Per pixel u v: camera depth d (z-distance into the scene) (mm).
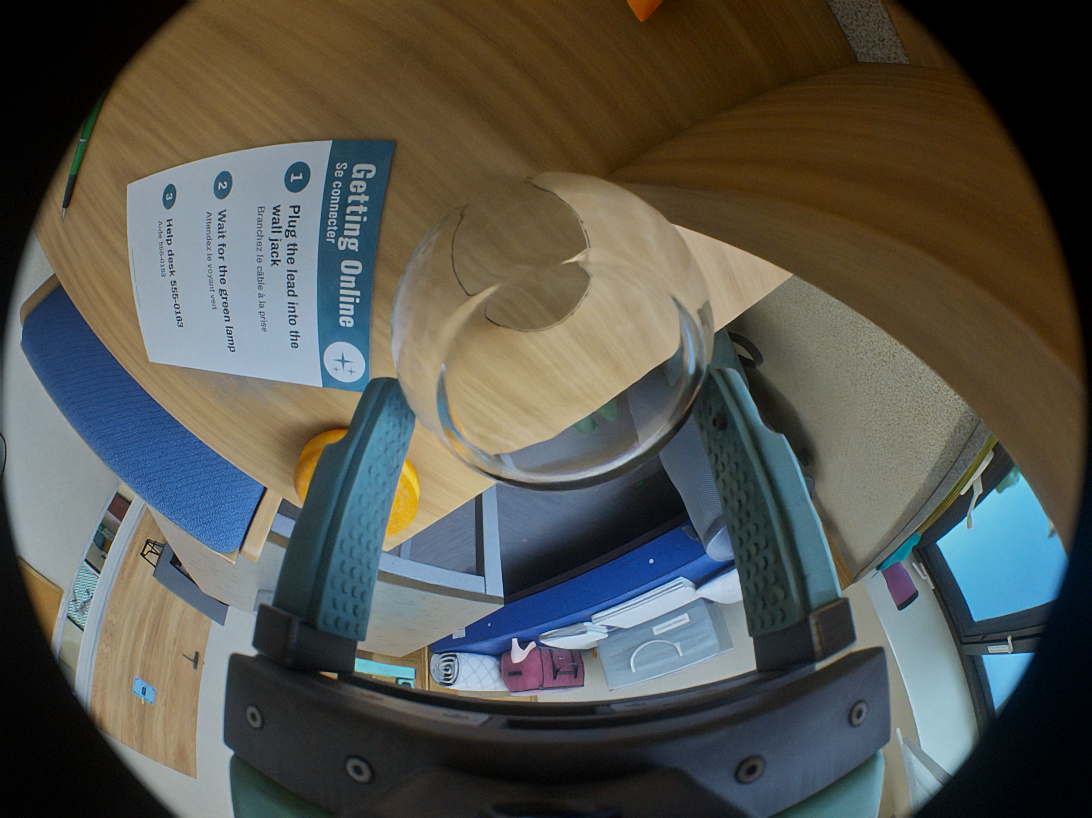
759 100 82
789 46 61
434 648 1550
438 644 1553
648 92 97
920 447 241
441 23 64
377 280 142
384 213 122
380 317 155
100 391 99
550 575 2120
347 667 51
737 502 69
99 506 481
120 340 98
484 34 72
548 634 1348
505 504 1514
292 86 64
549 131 110
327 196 108
